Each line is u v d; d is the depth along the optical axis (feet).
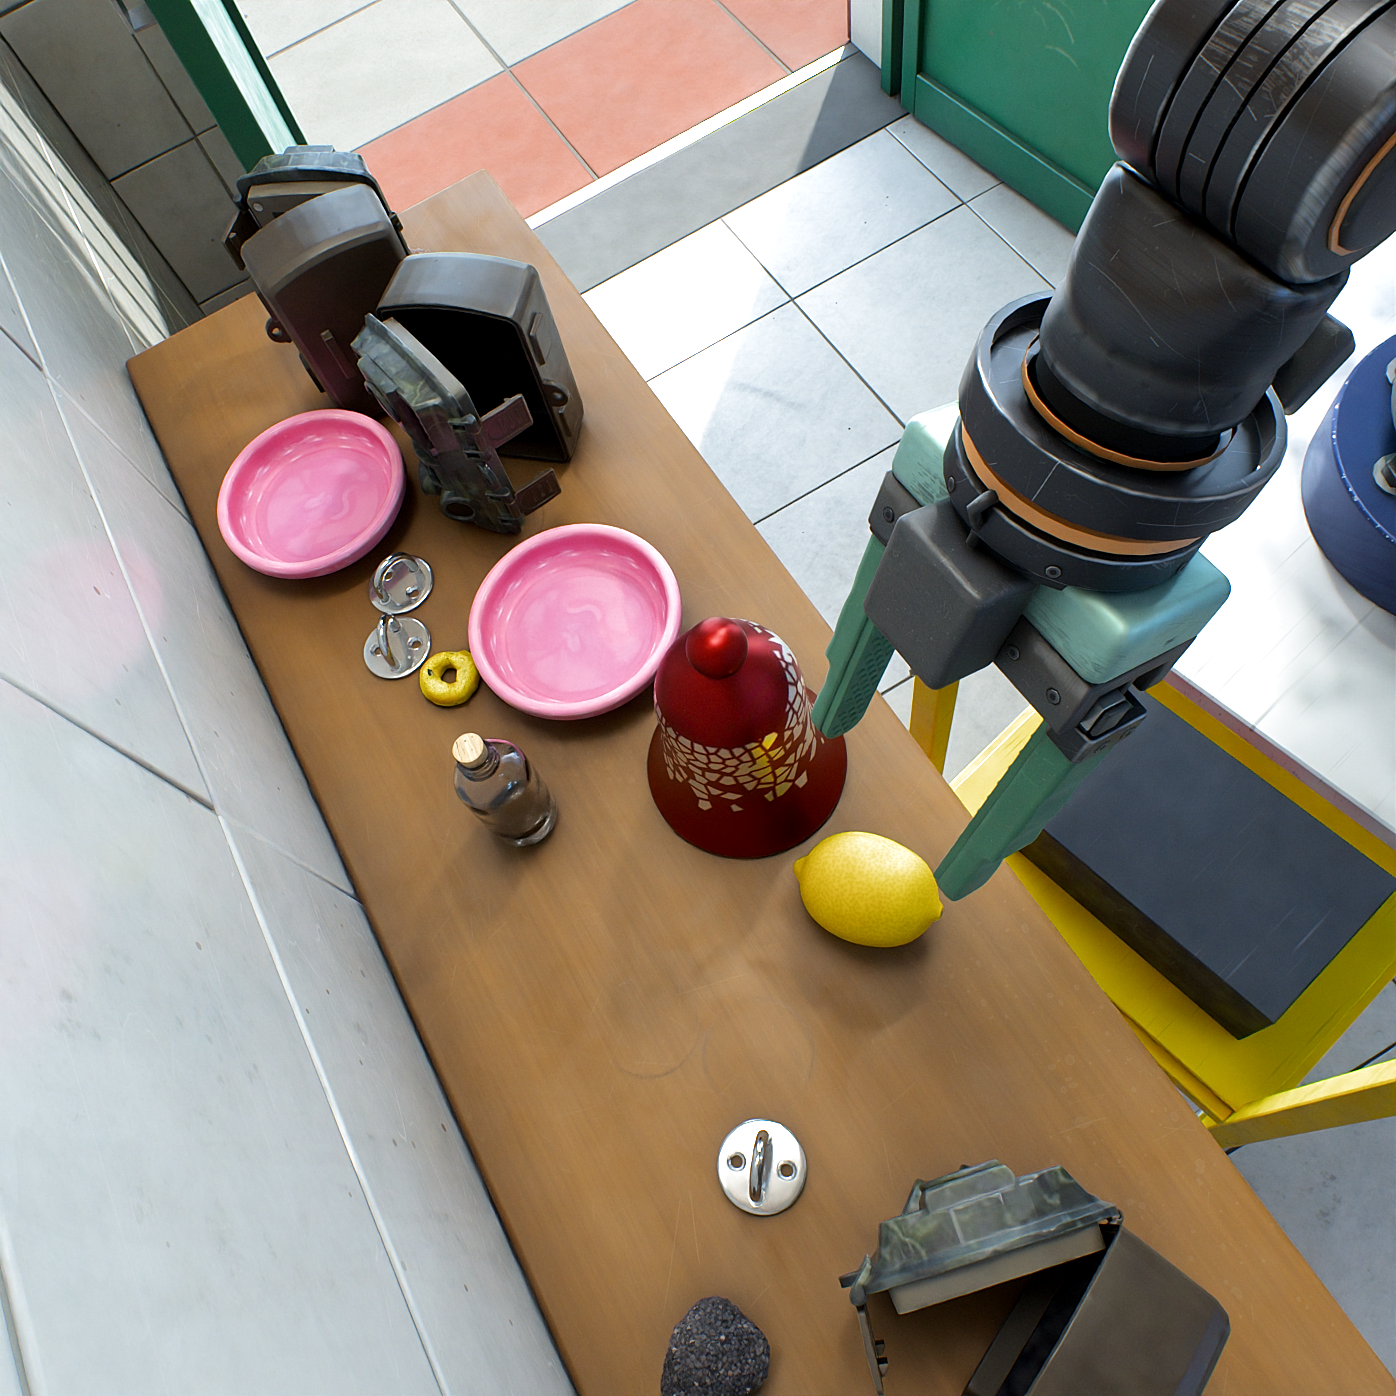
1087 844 3.419
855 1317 1.640
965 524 0.872
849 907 1.726
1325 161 0.570
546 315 2.098
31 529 1.537
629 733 2.082
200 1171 1.036
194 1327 0.899
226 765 1.772
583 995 1.898
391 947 1.988
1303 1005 3.443
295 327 2.199
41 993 0.953
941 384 5.480
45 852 1.089
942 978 1.813
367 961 1.903
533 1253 1.746
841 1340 1.631
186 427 2.581
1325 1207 3.835
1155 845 3.385
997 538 0.833
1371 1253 3.761
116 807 1.298
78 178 3.747
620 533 2.145
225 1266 0.989
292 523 2.380
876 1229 1.682
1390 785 1.748
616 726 2.092
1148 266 0.688
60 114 4.180
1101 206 0.710
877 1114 1.747
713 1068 1.815
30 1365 0.719
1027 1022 1.765
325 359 2.292
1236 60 0.592
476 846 2.040
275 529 2.381
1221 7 0.594
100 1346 0.786
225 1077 1.185
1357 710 1.804
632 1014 1.871
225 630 2.244
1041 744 0.986
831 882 1.742
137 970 1.133
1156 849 3.380
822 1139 1.745
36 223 2.697
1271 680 1.847
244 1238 1.044
